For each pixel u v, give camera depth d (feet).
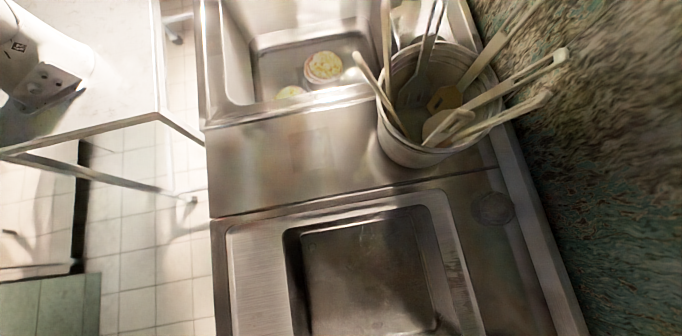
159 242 4.809
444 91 1.813
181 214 4.909
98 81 2.205
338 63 3.186
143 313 4.532
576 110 1.358
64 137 2.171
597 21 1.180
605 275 1.367
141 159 5.228
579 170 1.405
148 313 4.527
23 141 2.112
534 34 1.532
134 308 4.560
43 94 2.127
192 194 4.989
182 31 5.920
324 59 3.204
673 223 1.039
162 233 4.845
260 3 2.800
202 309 4.489
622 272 1.276
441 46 1.587
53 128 2.123
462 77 1.621
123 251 4.810
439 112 1.857
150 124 5.404
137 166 5.197
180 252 4.742
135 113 2.110
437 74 1.788
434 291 2.149
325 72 3.152
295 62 3.288
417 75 1.721
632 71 1.082
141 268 4.717
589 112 1.292
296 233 2.302
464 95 1.764
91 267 4.776
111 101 2.151
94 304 4.503
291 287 1.938
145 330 4.465
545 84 1.520
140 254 4.778
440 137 1.288
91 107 2.149
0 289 3.374
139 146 5.299
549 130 1.551
